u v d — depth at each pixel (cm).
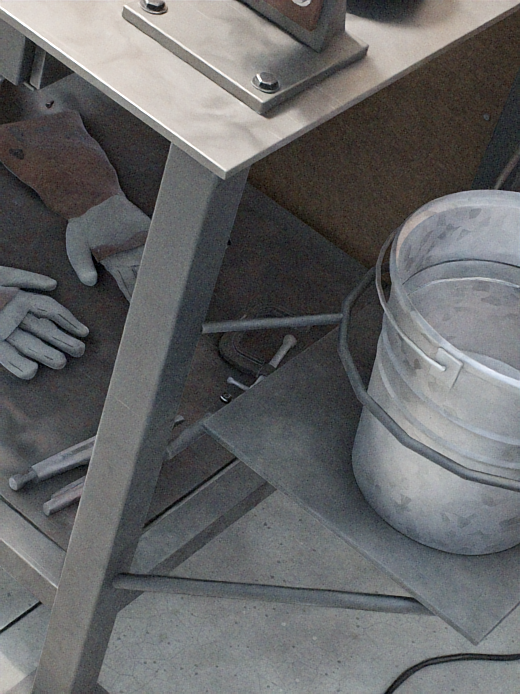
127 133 240.4
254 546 222.0
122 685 203.4
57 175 227.5
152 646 208.0
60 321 210.0
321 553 223.7
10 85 241.9
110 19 145.6
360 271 231.9
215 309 220.1
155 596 213.2
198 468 201.3
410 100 226.5
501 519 165.0
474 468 159.2
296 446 174.2
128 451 166.6
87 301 216.1
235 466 203.3
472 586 166.7
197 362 213.0
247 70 142.9
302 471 172.0
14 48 156.3
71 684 191.6
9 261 217.9
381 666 213.5
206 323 159.2
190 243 148.4
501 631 221.4
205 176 143.7
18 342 206.1
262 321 161.1
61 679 192.3
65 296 215.8
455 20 157.2
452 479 161.1
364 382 182.6
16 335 207.1
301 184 245.0
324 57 146.6
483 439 156.0
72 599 183.9
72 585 182.7
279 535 224.2
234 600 215.4
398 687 211.9
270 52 145.4
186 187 145.7
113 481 170.2
